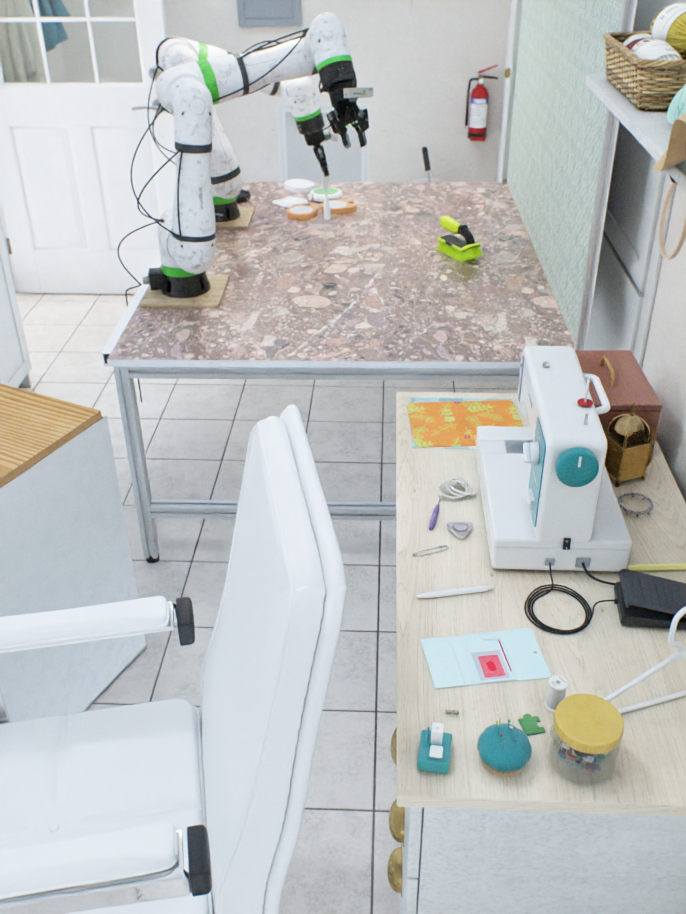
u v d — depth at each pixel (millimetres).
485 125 5376
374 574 2849
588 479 1538
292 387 3902
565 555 1658
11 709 2114
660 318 2182
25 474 1970
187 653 2565
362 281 2976
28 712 2172
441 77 5347
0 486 1910
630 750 1343
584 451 1517
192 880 1240
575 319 2544
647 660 1497
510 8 5026
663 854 1348
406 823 1480
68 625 1610
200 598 2761
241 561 1462
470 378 2514
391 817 1612
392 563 2895
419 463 2006
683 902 1410
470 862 1380
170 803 1594
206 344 2582
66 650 2249
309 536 1156
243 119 5526
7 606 2018
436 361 2479
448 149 5567
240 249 3242
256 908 1403
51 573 2127
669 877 1377
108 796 1599
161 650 2576
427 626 1569
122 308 4638
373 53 5293
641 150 2329
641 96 1539
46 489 2042
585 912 1436
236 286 2948
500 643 1530
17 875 1206
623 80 1625
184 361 2501
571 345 2557
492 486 1790
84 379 3981
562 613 1594
